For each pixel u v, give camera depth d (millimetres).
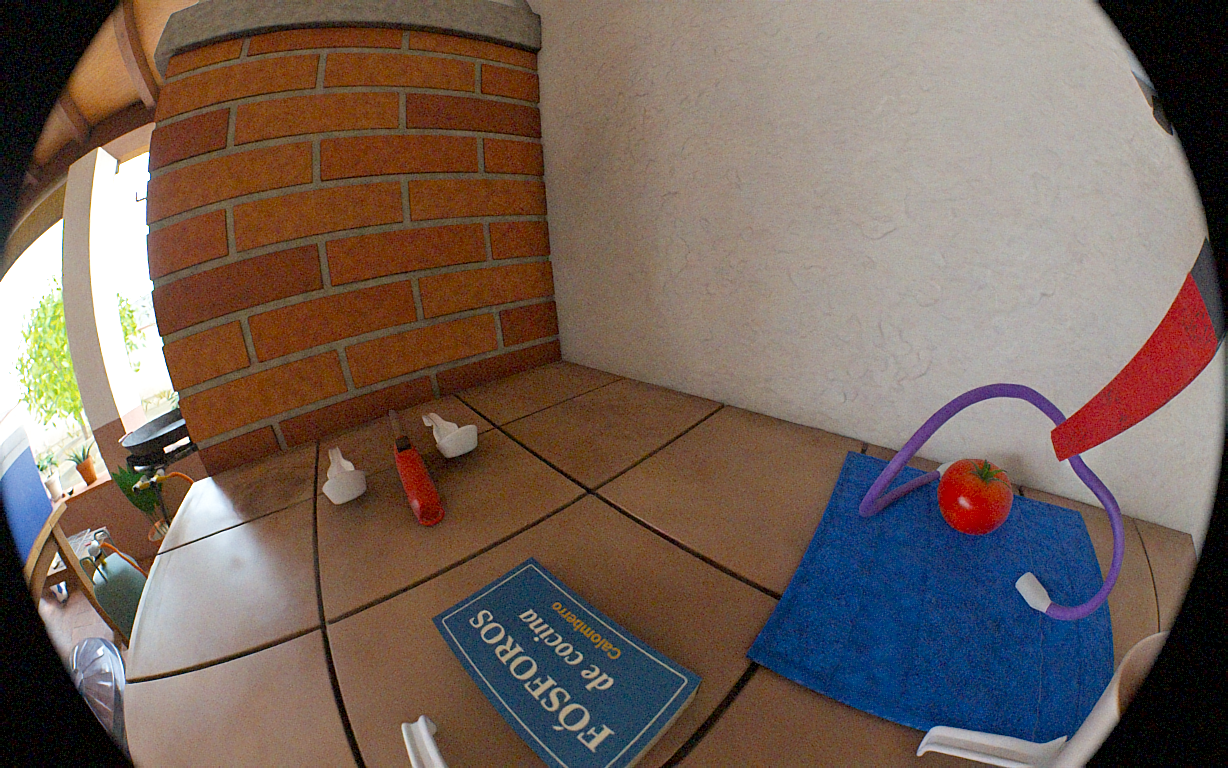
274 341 306
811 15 172
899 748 51
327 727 69
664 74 310
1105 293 73
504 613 134
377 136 330
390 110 328
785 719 85
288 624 117
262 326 291
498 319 534
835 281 268
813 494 224
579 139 443
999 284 155
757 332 345
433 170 399
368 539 202
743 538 196
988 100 103
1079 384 107
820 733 74
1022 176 110
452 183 425
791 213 278
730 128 287
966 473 141
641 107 351
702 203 344
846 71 182
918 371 228
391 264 396
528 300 564
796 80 218
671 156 350
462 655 110
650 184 385
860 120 196
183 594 96
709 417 367
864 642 105
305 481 266
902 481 208
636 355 492
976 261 166
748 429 332
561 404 431
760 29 213
